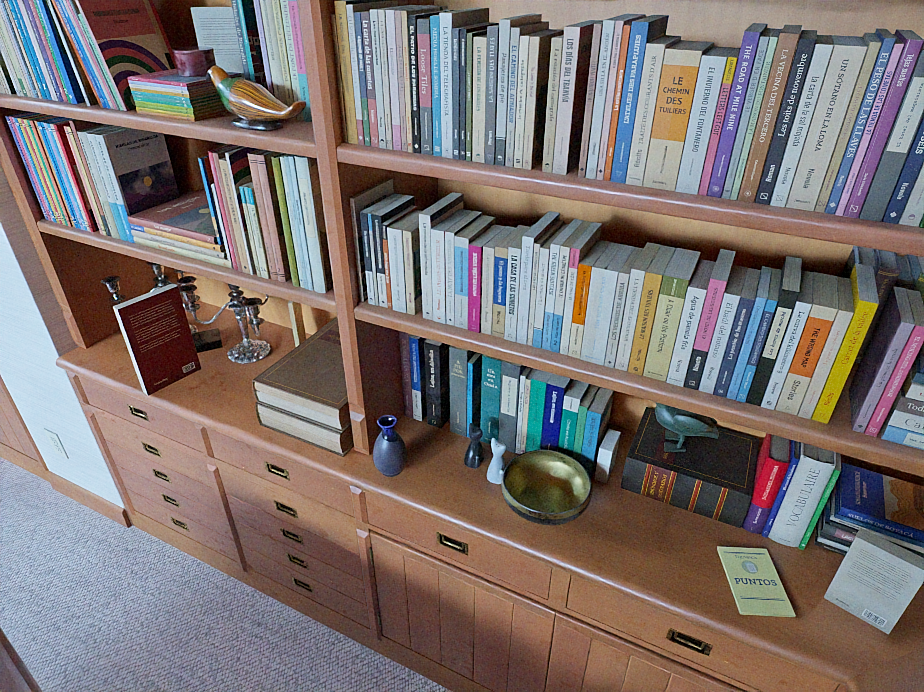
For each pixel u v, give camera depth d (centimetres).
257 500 171.8
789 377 93.7
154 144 150.4
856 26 96.8
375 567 160.4
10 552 214.7
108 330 192.1
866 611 110.0
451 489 138.0
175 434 174.7
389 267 119.3
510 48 88.4
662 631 121.7
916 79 69.4
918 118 71.1
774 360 93.3
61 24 127.0
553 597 132.1
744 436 139.3
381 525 149.2
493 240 109.6
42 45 132.1
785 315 89.3
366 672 179.4
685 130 83.1
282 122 122.4
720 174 83.8
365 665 181.2
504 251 105.7
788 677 112.2
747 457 133.5
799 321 88.7
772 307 89.4
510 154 96.4
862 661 104.7
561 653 141.2
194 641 187.2
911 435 89.3
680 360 100.3
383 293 123.5
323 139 106.3
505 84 91.2
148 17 133.4
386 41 96.5
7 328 190.4
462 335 116.1
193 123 121.3
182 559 212.6
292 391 144.7
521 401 139.2
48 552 214.8
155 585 203.8
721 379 98.7
